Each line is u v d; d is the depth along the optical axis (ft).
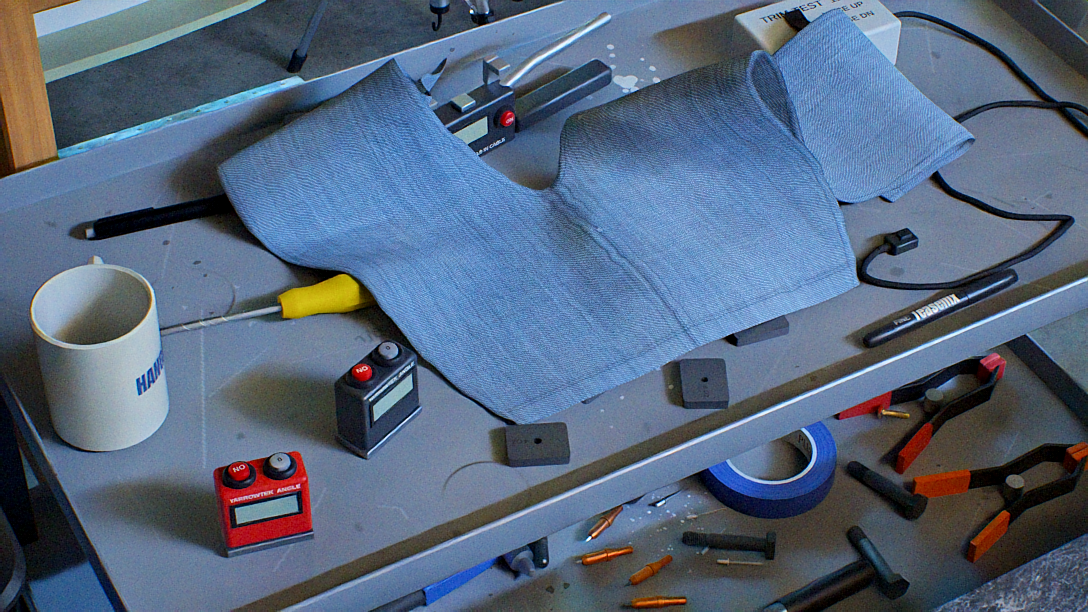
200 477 4.745
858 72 5.615
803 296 5.166
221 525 4.573
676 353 4.999
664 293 5.097
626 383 4.982
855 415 6.391
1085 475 6.239
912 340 5.105
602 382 4.933
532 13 5.883
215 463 4.776
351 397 4.691
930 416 6.401
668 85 5.290
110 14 6.023
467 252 5.275
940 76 5.864
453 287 5.152
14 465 5.776
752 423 4.782
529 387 4.935
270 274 5.232
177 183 5.476
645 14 6.050
